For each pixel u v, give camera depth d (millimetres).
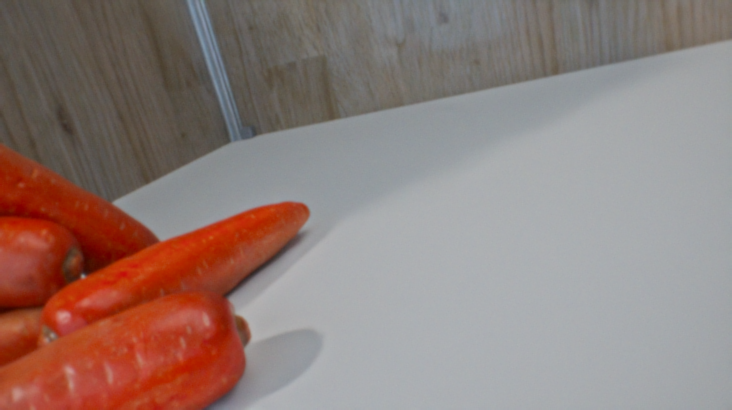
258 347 209
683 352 150
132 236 284
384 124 644
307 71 773
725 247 197
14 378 155
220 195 486
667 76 514
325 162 514
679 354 150
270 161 590
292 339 209
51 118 526
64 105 542
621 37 653
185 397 163
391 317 207
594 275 201
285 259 293
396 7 710
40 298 228
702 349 150
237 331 175
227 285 256
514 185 319
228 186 516
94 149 571
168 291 224
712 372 141
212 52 781
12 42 497
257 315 236
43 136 514
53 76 535
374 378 173
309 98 786
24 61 506
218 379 167
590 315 177
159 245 241
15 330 222
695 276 184
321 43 753
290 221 299
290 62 775
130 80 637
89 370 155
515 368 161
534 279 208
